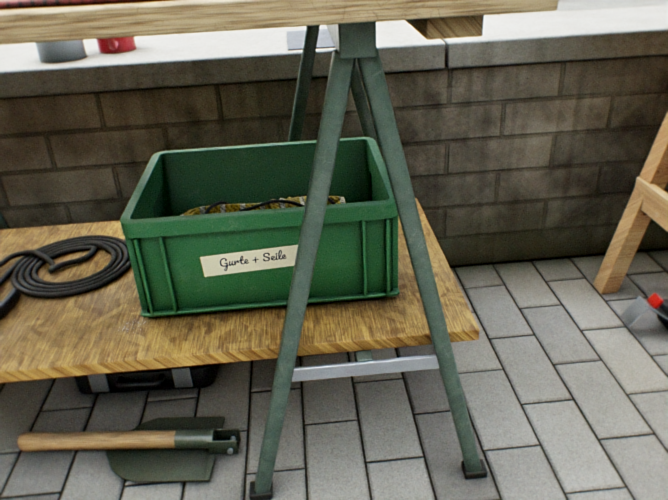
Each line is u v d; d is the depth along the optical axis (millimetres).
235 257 921
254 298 959
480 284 1507
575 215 1545
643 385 1176
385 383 1213
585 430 1085
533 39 1310
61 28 595
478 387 1191
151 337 922
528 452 1046
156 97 1322
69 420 1163
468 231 1541
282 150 1135
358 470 1030
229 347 892
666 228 1259
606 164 1485
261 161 1142
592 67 1370
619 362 1236
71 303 1013
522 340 1311
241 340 906
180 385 1205
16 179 1382
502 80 1367
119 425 1147
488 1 616
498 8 620
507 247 1572
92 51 1387
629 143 1464
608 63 1369
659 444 1049
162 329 938
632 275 1513
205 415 1160
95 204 1426
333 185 1176
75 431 1137
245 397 1197
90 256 1140
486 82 1366
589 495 966
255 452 1075
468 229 1538
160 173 1104
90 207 1428
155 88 1313
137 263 921
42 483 1036
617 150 1470
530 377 1210
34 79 1265
